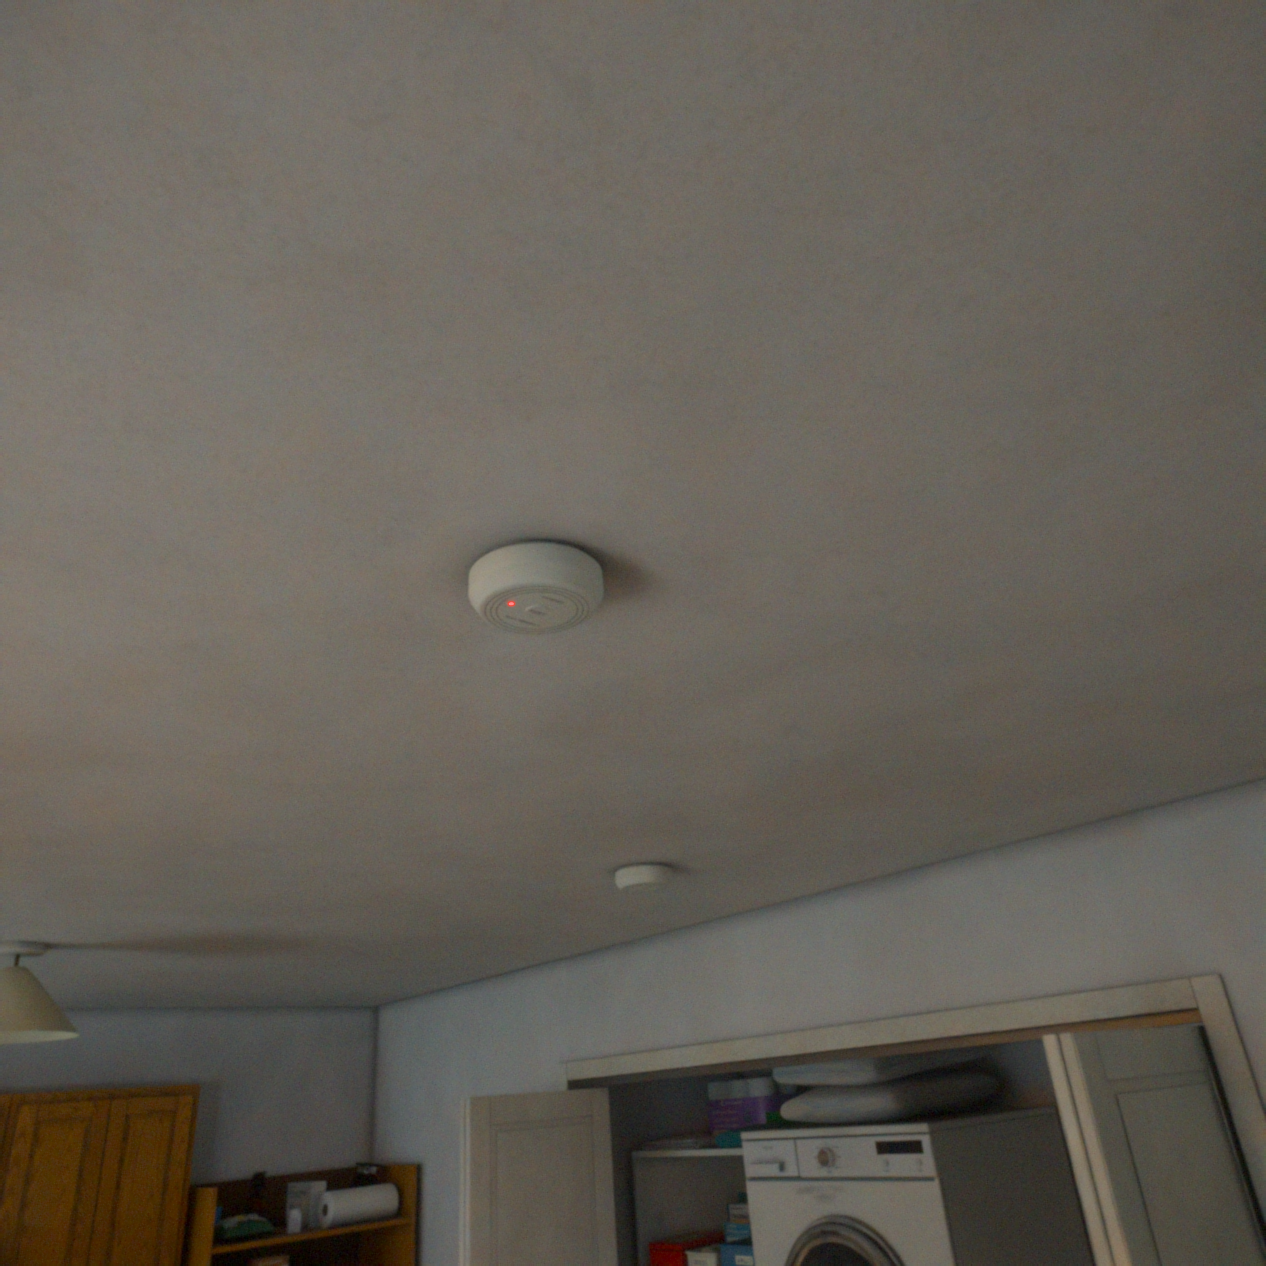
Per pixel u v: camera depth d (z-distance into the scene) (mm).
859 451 817
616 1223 3323
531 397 723
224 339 646
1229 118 553
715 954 2932
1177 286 670
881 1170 2560
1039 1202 2677
